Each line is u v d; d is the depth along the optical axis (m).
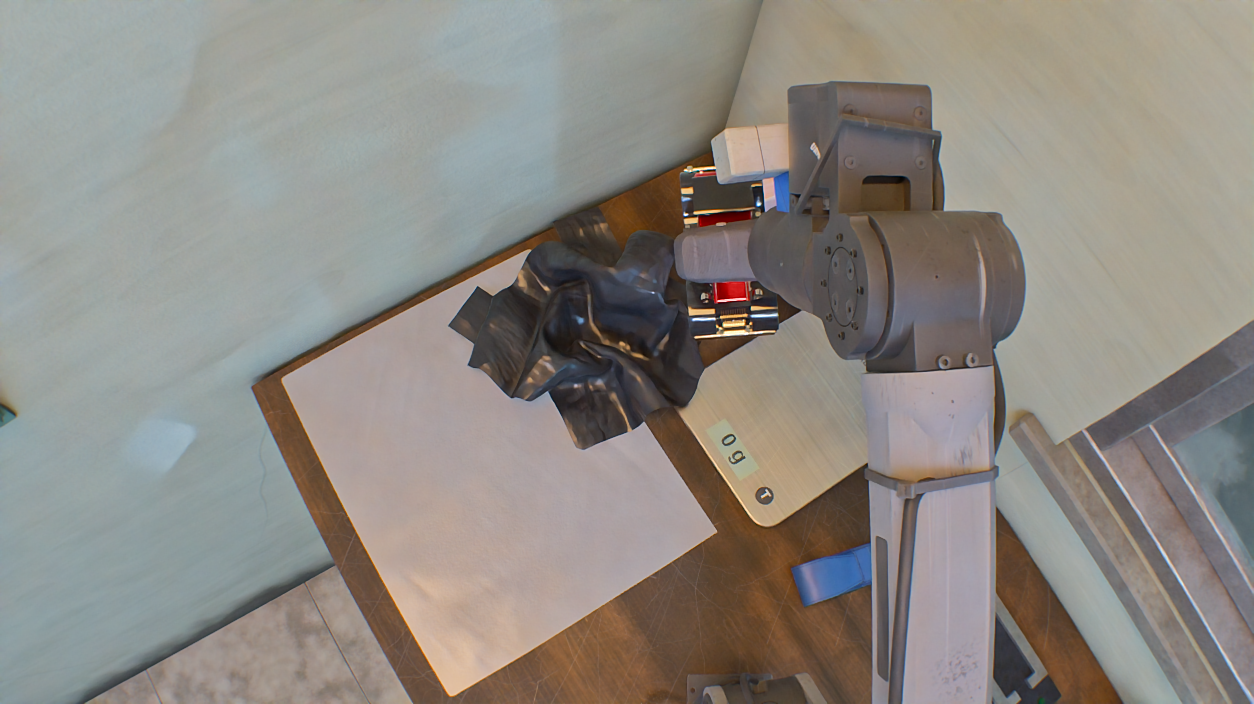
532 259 0.875
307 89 0.546
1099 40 0.472
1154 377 0.565
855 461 0.824
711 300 0.543
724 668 0.751
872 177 0.366
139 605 1.136
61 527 0.808
